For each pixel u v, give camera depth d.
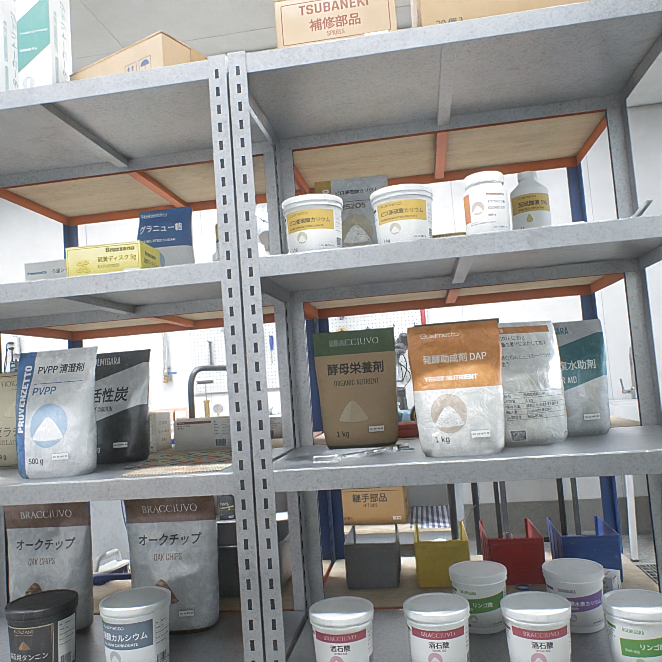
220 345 4.637
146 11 2.851
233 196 1.305
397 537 1.921
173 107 1.531
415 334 1.345
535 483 4.262
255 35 3.111
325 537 2.157
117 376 1.682
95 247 1.407
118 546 2.513
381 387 1.551
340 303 2.098
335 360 1.582
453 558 1.783
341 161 1.995
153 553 1.619
